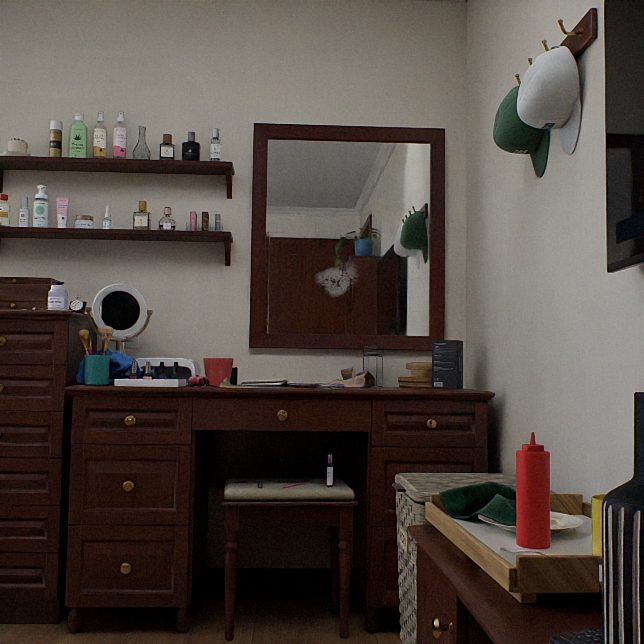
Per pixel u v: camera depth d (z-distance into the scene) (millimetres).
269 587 2824
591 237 1741
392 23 2996
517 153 2103
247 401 2376
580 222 1808
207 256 2904
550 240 2011
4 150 2893
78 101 2919
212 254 2905
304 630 2400
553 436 1964
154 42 2947
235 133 2939
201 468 2581
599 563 1045
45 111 2910
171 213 2908
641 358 1487
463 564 1267
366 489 2419
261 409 2377
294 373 2890
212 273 2900
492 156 2597
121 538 2332
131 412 2366
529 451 1282
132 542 2341
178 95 2938
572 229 1858
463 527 1428
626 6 1443
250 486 2401
